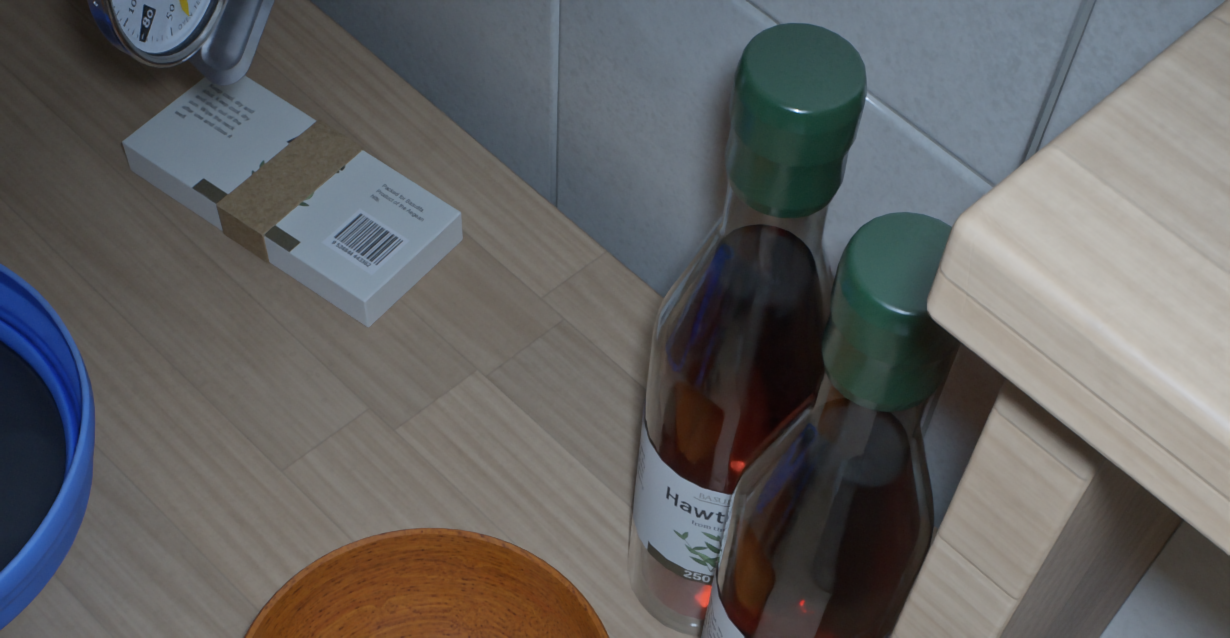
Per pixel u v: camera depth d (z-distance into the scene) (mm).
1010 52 440
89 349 578
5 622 517
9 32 647
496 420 581
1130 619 496
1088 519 294
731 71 533
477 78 656
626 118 595
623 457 579
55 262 595
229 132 612
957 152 480
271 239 590
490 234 622
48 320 554
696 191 592
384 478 564
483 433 577
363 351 589
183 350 582
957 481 588
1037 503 276
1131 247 217
